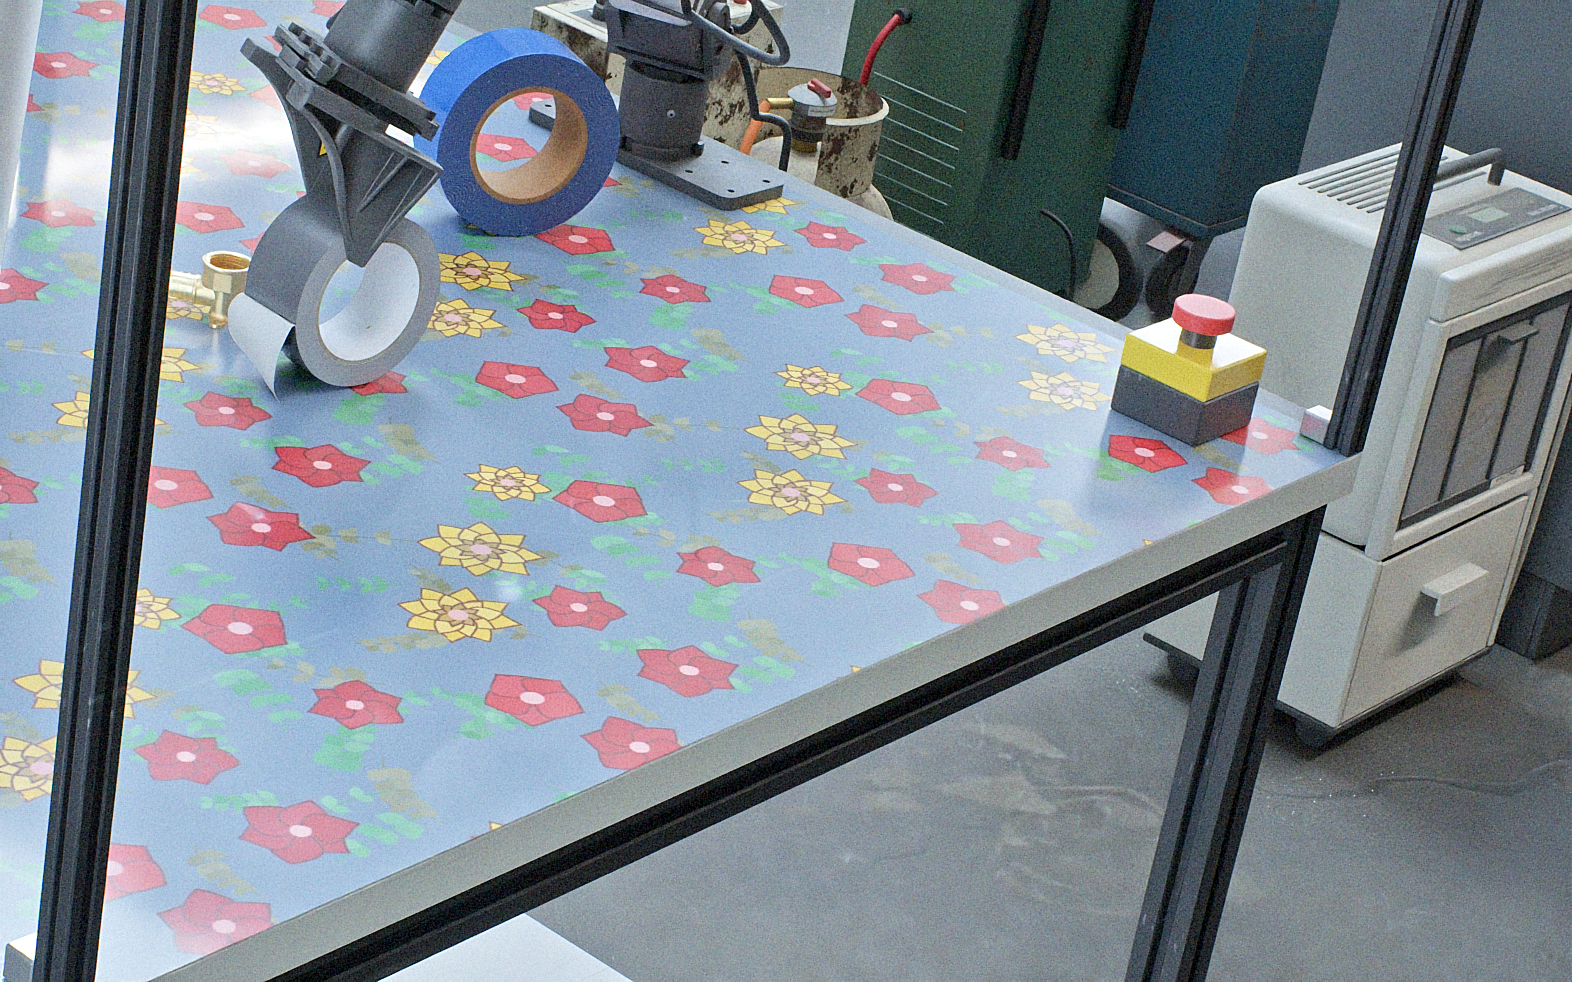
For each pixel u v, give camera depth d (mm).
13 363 2172
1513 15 4039
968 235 4611
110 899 1677
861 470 2236
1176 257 4951
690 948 3371
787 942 3408
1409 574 3864
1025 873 3594
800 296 2473
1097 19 4631
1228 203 4917
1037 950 3469
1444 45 2269
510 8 5718
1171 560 2241
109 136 2524
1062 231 4777
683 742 1895
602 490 2150
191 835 1737
